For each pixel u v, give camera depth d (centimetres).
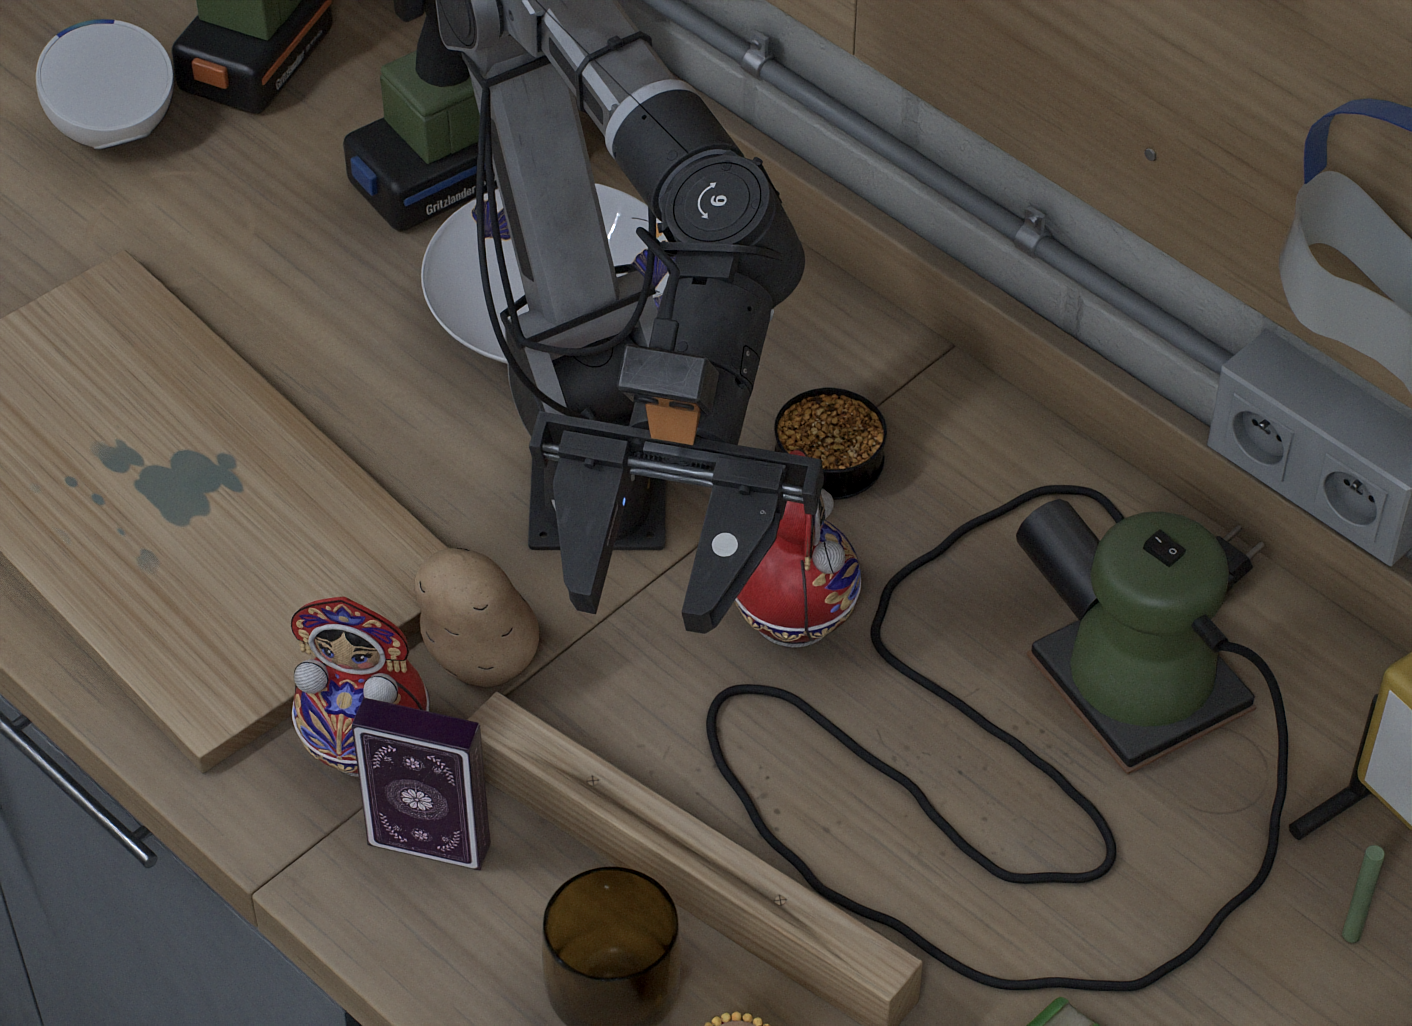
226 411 208.0
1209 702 192.7
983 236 208.9
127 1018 238.2
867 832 187.9
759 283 163.1
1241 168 179.9
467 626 188.9
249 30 228.2
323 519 201.8
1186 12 175.9
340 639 181.5
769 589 191.4
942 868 186.2
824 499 192.5
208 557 199.6
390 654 182.7
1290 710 194.0
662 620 198.6
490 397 211.4
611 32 170.7
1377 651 197.1
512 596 190.5
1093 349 207.0
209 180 225.5
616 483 156.9
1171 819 188.5
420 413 210.4
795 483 158.7
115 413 207.9
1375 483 185.9
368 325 215.8
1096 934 183.1
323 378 212.5
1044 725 193.2
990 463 207.6
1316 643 197.5
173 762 191.2
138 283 216.0
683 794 189.7
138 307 214.4
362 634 181.1
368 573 198.8
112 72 224.7
